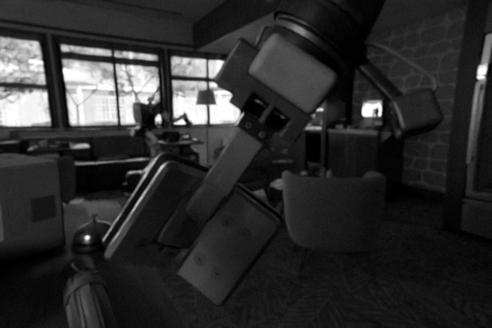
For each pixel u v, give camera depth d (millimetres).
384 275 2395
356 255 2700
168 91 5810
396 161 4560
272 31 218
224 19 4713
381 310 1995
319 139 5786
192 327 1832
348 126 5183
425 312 1999
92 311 413
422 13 4041
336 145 4975
